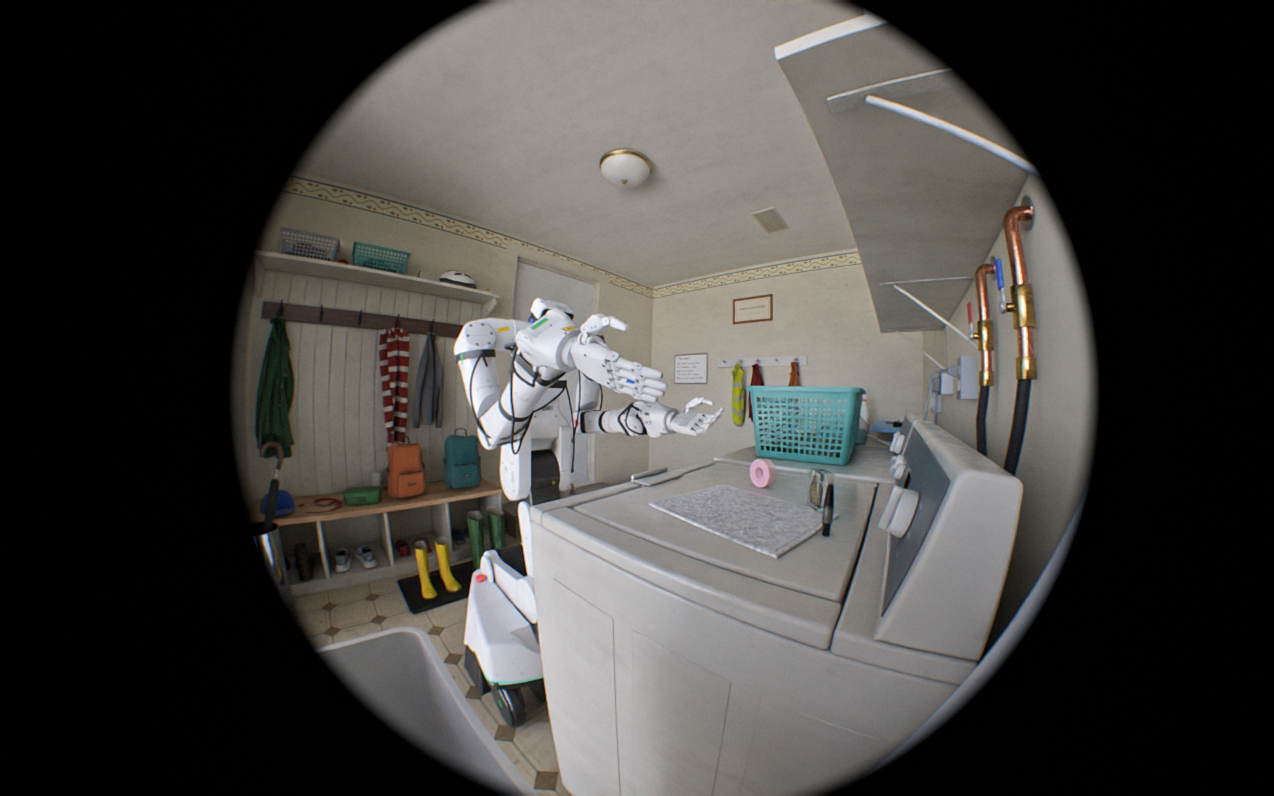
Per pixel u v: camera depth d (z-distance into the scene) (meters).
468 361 0.802
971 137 0.189
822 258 2.680
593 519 0.549
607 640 0.451
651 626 0.397
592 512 0.579
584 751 0.509
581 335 0.525
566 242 2.676
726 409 3.274
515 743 0.724
